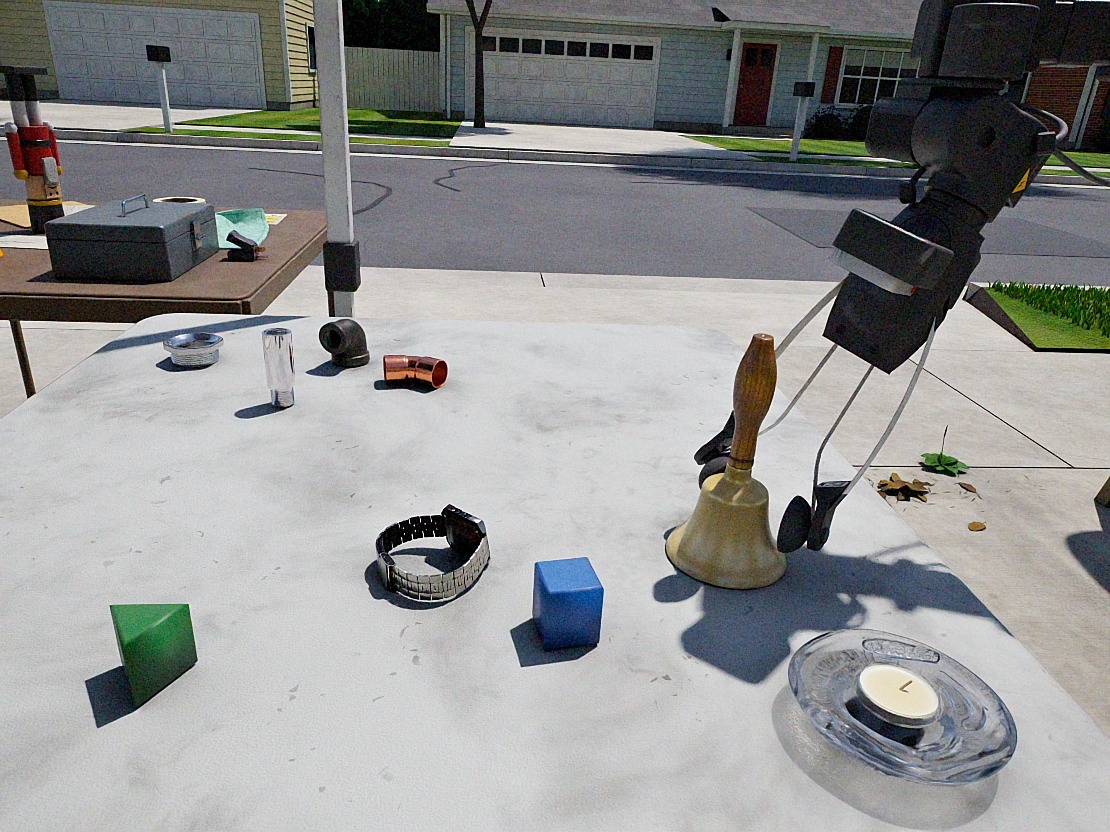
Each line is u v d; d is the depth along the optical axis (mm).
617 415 764
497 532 555
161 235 1213
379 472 630
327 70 943
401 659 430
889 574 531
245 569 499
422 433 703
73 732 372
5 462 614
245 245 1393
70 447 644
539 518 576
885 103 508
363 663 425
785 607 491
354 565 509
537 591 450
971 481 2342
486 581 500
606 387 834
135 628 382
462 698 405
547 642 438
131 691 392
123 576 486
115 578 484
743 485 510
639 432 729
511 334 992
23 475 597
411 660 429
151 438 667
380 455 658
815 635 467
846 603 498
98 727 375
